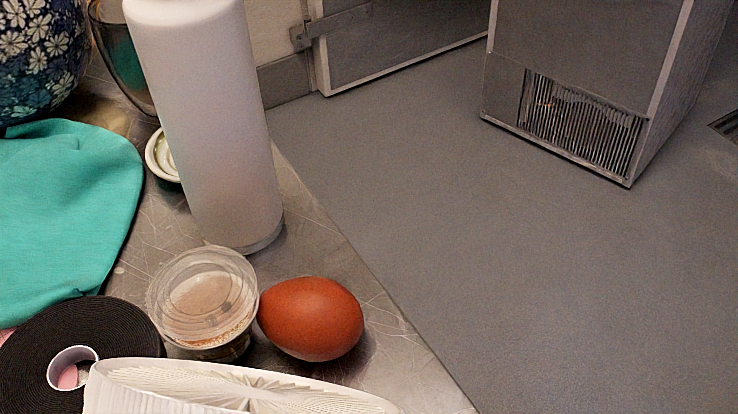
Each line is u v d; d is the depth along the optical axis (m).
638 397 1.349
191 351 0.443
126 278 0.529
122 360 0.330
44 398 0.433
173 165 0.606
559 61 1.646
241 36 0.416
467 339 1.461
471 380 1.392
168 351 0.482
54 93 0.624
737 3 2.383
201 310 0.428
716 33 1.711
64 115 0.677
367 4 1.883
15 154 0.597
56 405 0.430
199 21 0.384
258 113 0.464
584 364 1.406
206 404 0.265
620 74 1.550
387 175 1.824
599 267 1.582
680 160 1.824
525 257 1.612
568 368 1.402
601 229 1.663
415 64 2.178
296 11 1.883
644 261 1.589
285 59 1.953
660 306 1.499
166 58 0.397
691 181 1.767
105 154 0.576
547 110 1.936
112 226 0.559
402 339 0.482
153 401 0.248
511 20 1.671
